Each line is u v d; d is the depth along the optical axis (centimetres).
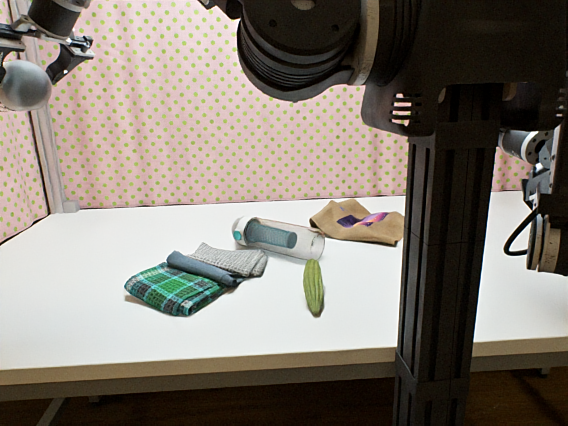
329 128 137.2
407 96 41.2
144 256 98.4
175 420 148.5
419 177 42.4
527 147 61.7
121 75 129.6
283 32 32.1
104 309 75.0
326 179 142.2
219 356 61.0
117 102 131.1
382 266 89.0
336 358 62.0
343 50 34.6
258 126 134.9
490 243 99.6
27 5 120.0
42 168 130.9
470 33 33.2
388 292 77.9
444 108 37.7
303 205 136.0
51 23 56.9
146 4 124.0
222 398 158.3
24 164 124.4
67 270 92.0
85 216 131.5
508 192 143.7
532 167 60.7
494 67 34.2
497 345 62.9
